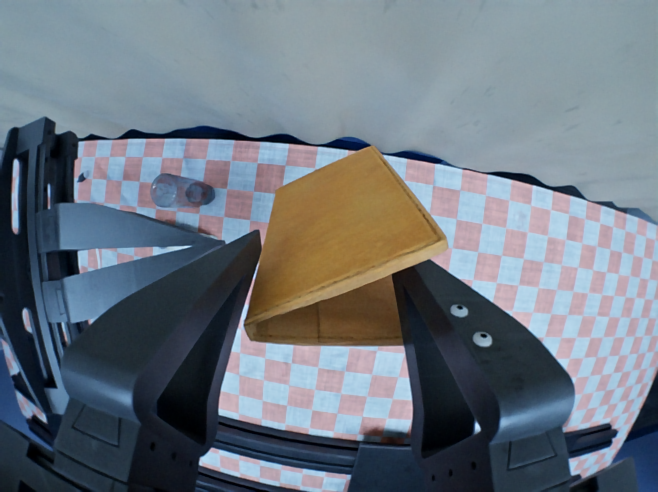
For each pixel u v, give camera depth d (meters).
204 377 0.078
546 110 0.140
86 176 0.377
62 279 0.095
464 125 0.220
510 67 0.117
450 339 0.063
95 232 0.103
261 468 0.410
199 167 0.370
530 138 0.186
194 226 0.378
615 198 0.273
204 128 1.047
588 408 0.359
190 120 0.337
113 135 0.363
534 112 0.151
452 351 0.062
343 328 0.104
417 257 0.083
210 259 0.085
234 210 0.372
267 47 0.130
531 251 0.347
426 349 0.086
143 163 0.376
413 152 0.949
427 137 0.281
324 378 0.384
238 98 0.232
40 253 0.103
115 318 0.055
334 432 0.392
